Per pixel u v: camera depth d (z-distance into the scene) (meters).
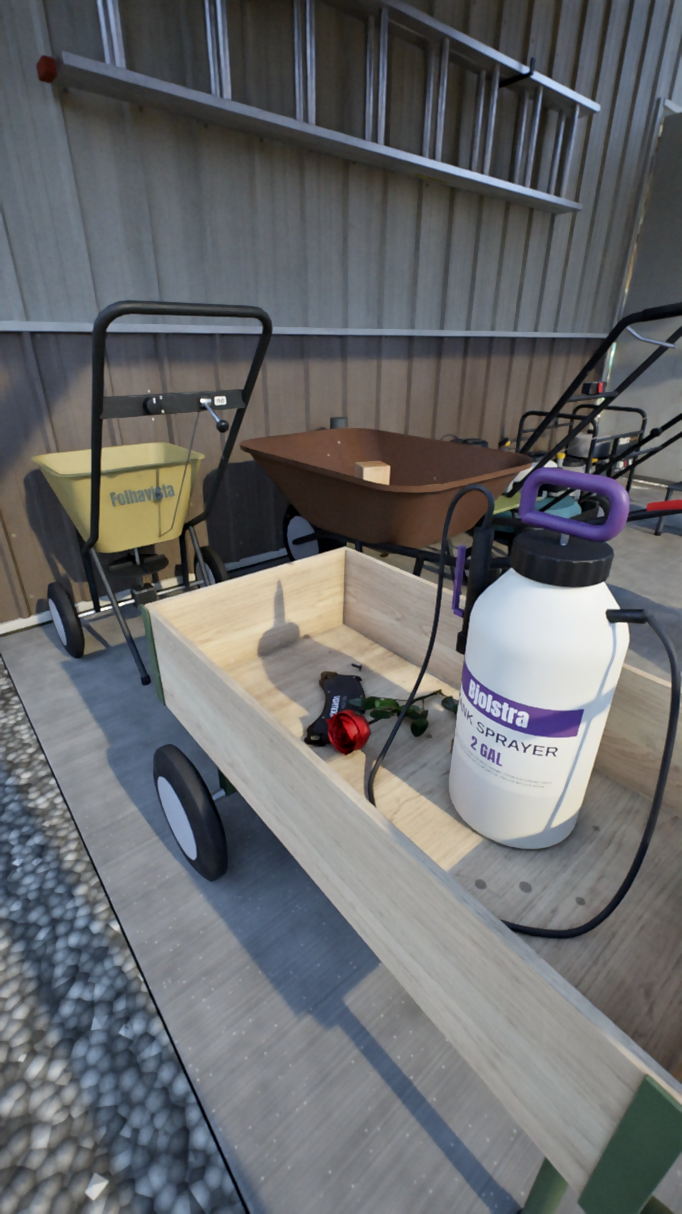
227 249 1.775
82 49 1.375
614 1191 0.369
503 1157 0.624
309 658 1.086
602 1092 0.356
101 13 1.316
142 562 1.686
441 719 0.909
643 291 3.316
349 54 1.791
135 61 1.452
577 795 0.646
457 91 2.125
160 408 1.073
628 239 3.242
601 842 0.685
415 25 1.782
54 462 1.562
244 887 0.934
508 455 1.607
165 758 0.891
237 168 1.708
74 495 1.355
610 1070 0.344
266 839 1.025
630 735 0.746
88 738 1.288
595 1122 0.370
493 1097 0.674
